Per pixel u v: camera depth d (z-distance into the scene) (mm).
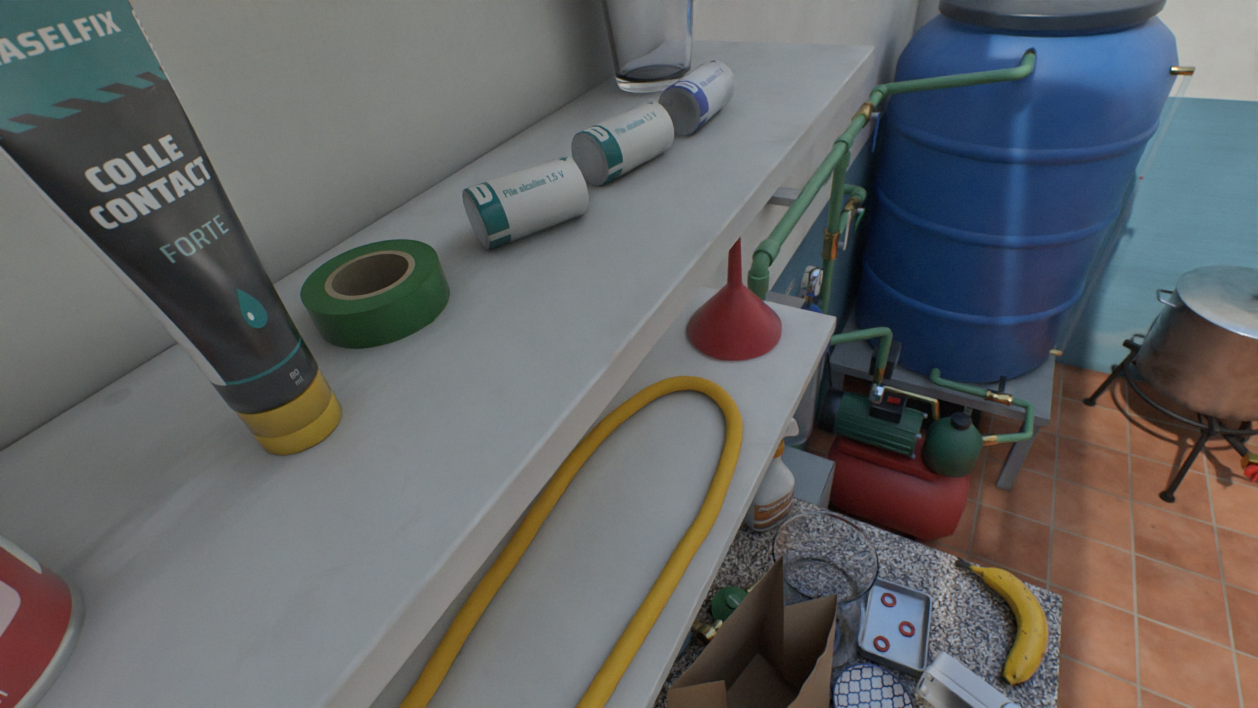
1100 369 2264
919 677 774
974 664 779
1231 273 1700
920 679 741
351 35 324
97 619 178
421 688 427
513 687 436
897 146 1595
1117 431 2054
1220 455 1942
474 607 470
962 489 1643
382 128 354
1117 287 2065
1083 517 1828
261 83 291
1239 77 1609
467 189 305
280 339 200
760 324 677
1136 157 1411
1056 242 1477
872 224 1836
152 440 234
